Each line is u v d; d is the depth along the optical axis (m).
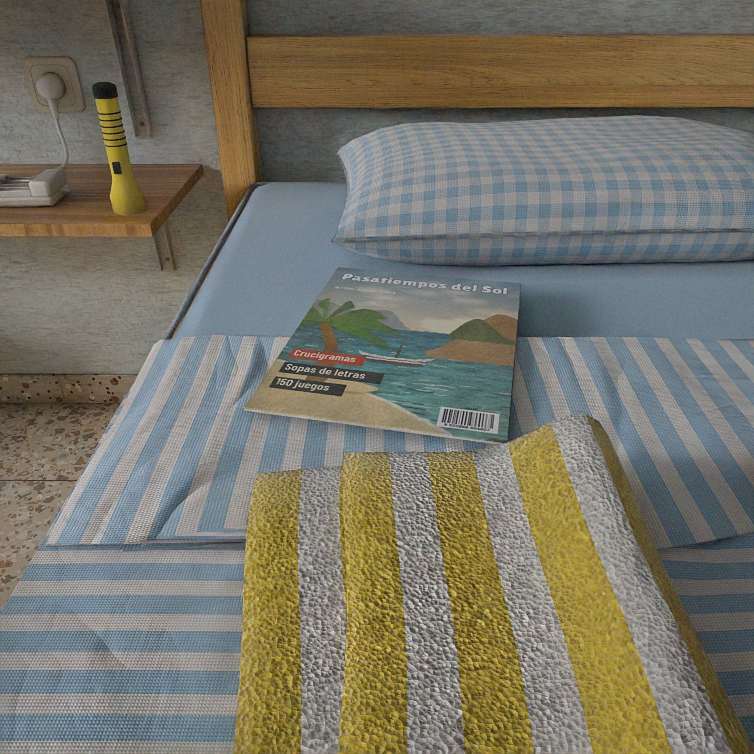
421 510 0.354
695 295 0.683
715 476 0.423
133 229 0.873
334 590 0.327
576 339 0.565
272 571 0.334
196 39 1.018
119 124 0.848
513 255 0.713
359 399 0.481
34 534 1.074
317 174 1.129
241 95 0.992
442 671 0.287
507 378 0.504
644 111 1.069
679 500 0.405
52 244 1.203
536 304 0.666
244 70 0.974
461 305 0.609
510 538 0.344
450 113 1.074
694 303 0.667
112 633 0.334
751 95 0.997
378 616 0.309
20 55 1.032
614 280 0.715
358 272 0.673
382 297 0.624
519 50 0.966
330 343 0.550
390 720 0.268
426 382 0.500
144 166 1.106
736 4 0.986
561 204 0.686
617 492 0.335
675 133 0.822
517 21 1.001
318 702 0.281
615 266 0.747
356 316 0.591
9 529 1.084
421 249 0.696
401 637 0.300
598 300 0.673
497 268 0.743
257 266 0.749
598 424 0.384
